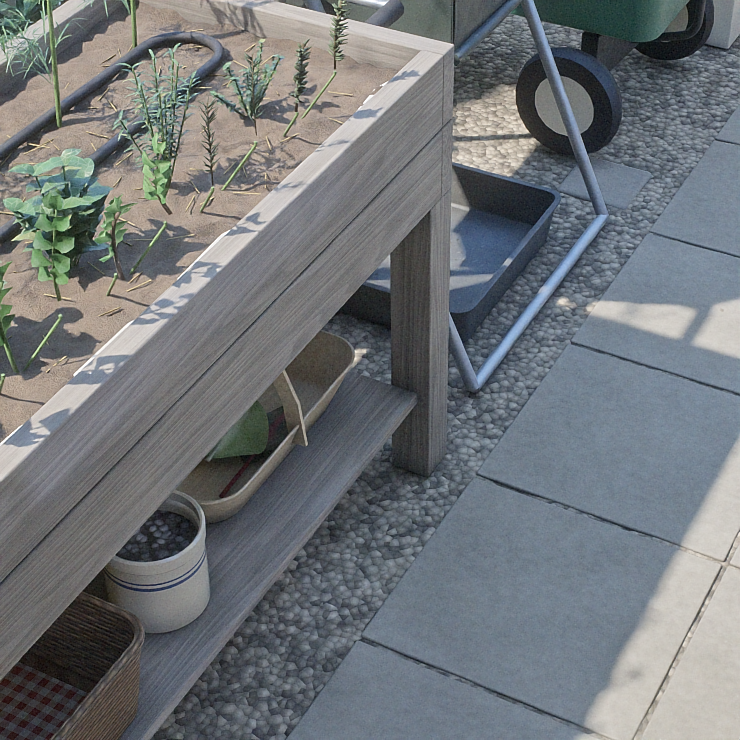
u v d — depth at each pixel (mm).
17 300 1853
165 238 1951
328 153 2018
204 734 2287
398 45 2242
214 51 2289
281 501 2387
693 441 2744
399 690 2336
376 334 2993
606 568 2518
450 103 2286
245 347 1941
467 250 3172
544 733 2272
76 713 1898
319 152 2020
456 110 3627
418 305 2463
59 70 2279
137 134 1954
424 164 2267
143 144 1972
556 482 2670
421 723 2289
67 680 2122
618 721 2287
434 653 2390
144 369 1742
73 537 1714
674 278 3110
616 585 2490
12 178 2058
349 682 2349
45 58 2123
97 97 2216
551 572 2513
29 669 2132
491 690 2338
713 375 2880
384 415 2535
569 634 2414
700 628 2419
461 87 3710
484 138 3530
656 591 2479
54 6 2892
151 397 1773
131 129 2119
